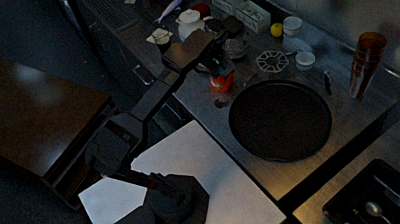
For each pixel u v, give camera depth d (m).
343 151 1.207
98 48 2.464
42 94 2.144
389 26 1.113
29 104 2.104
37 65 3.043
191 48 0.765
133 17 1.697
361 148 1.348
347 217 1.015
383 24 1.128
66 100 2.082
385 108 1.194
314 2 1.332
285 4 1.479
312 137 1.155
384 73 1.192
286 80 1.311
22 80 2.256
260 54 1.386
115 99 2.650
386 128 1.377
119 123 0.718
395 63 1.172
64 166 2.120
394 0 1.049
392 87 1.196
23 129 1.980
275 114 1.236
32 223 2.084
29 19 3.540
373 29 1.172
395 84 1.177
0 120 2.051
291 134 1.174
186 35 1.483
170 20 1.683
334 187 1.081
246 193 1.060
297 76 1.343
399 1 1.037
